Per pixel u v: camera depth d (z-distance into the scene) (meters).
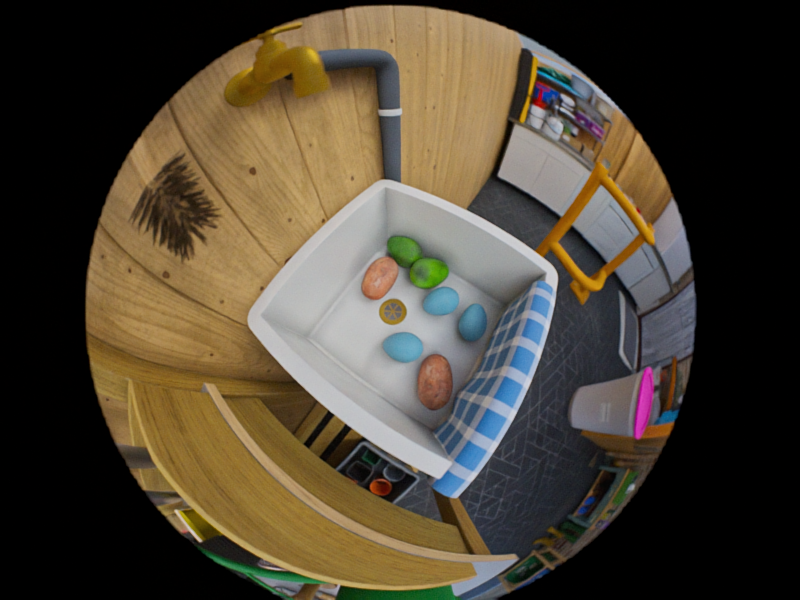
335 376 0.269
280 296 0.272
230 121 0.070
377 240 0.443
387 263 0.400
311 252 0.283
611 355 0.941
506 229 1.423
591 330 1.056
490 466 0.816
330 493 0.193
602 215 0.921
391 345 0.347
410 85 0.194
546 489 0.635
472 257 0.361
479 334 0.349
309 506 0.121
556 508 0.488
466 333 0.357
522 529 0.486
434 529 0.180
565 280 1.233
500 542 0.467
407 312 0.420
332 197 0.293
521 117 0.791
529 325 0.224
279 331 0.262
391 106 0.189
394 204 0.367
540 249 1.031
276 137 0.135
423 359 0.384
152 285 0.088
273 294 0.259
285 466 0.193
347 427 0.964
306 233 0.295
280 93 0.086
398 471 0.667
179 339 0.148
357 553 0.073
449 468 0.170
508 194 1.624
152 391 0.067
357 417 0.199
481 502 0.710
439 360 0.333
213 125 0.057
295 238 0.280
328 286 0.377
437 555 0.088
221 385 0.229
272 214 0.213
